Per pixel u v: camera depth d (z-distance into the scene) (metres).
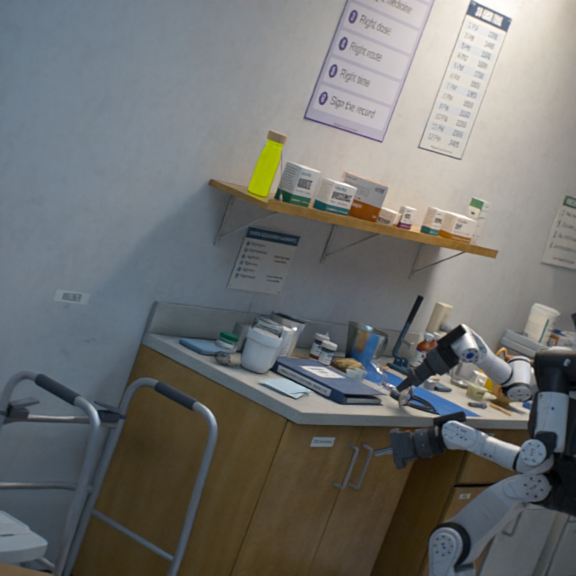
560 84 6.686
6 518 4.447
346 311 6.036
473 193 6.448
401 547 5.939
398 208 6.059
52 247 4.697
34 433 4.925
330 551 5.299
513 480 5.182
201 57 4.902
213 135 5.079
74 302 4.853
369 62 5.581
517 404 6.673
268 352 5.126
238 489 4.923
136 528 5.116
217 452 4.974
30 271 4.661
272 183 5.404
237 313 5.476
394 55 5.682
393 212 5.710
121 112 4.718
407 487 5.946
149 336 5.141
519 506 5.292
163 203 5.011
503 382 5.416
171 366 5.091
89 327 4.949
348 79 5.522
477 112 6.250
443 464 5.876
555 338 7.035
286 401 4.887
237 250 5.387
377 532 5.501
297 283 5.725
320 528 5.194
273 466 4.865
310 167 5.537
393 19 5.599
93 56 4.545
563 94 6.737
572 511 5.130
